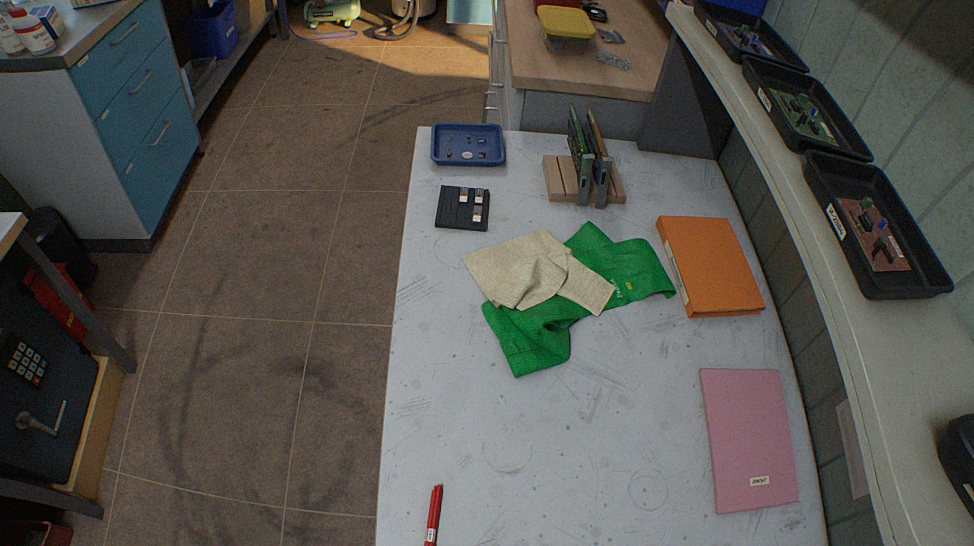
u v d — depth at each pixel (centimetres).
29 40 90.6
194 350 146.3
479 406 64.8
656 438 63.4
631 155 97.7
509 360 68.7
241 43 226.1
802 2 61.9
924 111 41.6
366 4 297.8
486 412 64.4
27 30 89.0
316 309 159.5
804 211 43.8
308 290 163.5
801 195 45.3
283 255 171.2
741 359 71.4
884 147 49.0
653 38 107.9
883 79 47.3
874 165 46.8
